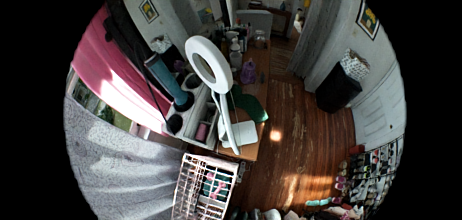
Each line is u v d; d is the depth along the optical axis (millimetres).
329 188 848
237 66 592
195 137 386
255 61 656
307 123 1272
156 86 293
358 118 1051
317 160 1056
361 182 478
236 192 1003
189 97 372
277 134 1247
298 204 851
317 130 1218
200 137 382
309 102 1399
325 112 1315
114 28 67
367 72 436
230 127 177
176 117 364
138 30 152
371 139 624
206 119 484
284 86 1529
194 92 374
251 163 1133
